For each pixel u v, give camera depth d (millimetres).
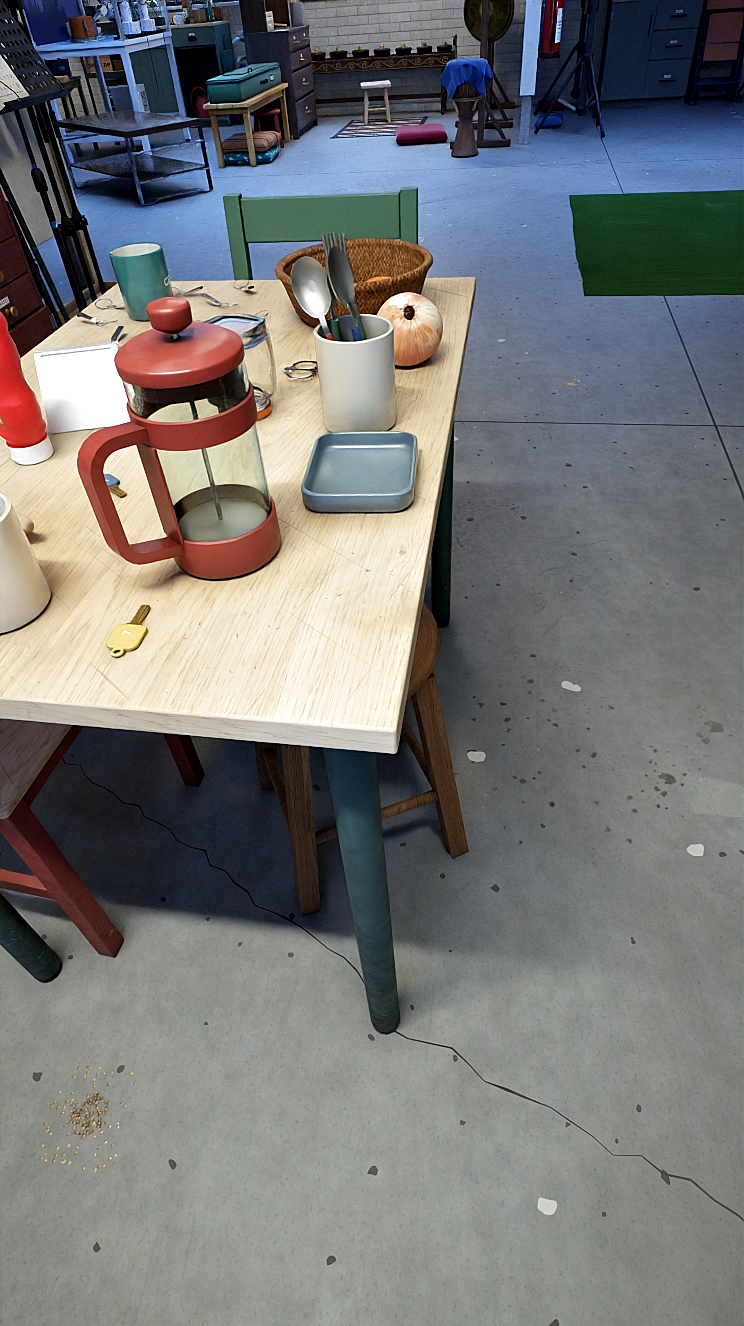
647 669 1523
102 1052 1032
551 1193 884
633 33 6795
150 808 1337
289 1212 886
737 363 2615
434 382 886
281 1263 851
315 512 685
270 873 1225
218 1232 875
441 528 1458
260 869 1231
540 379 2612
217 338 514
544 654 1573
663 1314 800
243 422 537
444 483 1384
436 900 1172
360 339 750
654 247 3691
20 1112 983
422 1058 1003
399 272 1107
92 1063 1022
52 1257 867
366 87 7076
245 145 5983
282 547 646
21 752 864
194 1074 1004
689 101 7026
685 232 3855
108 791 1371
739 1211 861
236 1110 969
